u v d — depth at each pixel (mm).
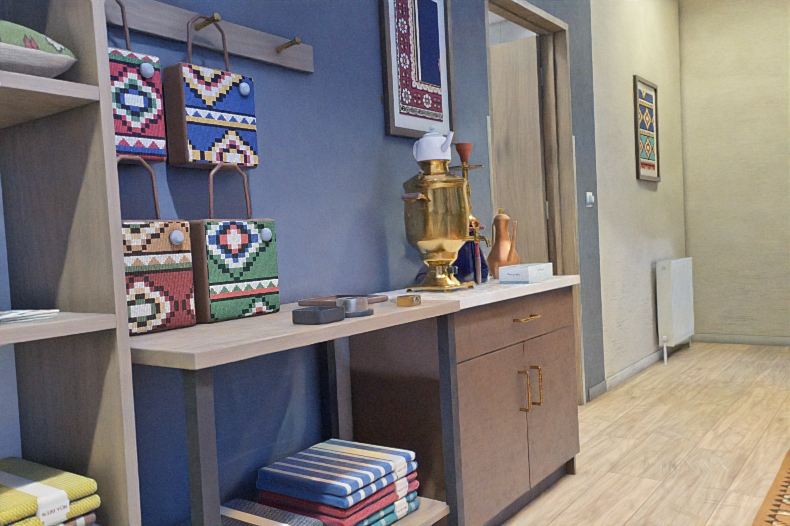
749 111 5352
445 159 2239
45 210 1273
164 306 1466
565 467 2759
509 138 3924
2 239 1368
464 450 2027
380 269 2368
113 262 1156
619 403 3825
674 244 5415
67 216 1229
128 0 1589
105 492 1213
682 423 3385
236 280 1625
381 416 2157
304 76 2082
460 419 2012
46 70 1123
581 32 3906
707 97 5521
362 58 2309
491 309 2177
